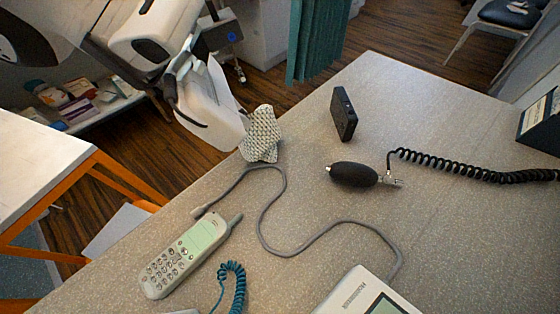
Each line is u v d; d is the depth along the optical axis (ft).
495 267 0.926
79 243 3.917
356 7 8.343
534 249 0.963
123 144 5.249
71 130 4.168
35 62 0.651
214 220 0.994
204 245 0.932
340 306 0.746
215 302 0.876
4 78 4.041
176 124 5.600
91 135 5.444
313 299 0.874
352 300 0.747
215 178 1.212
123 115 5.841
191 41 0.764
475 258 0.948
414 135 1.360
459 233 1.010
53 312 0.869
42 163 1.437
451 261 0.943
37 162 1.442
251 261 0.961
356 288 0.775
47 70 4.397
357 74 1.742
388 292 0.727
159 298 0.853
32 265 3.721
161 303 0.878
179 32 0.524
